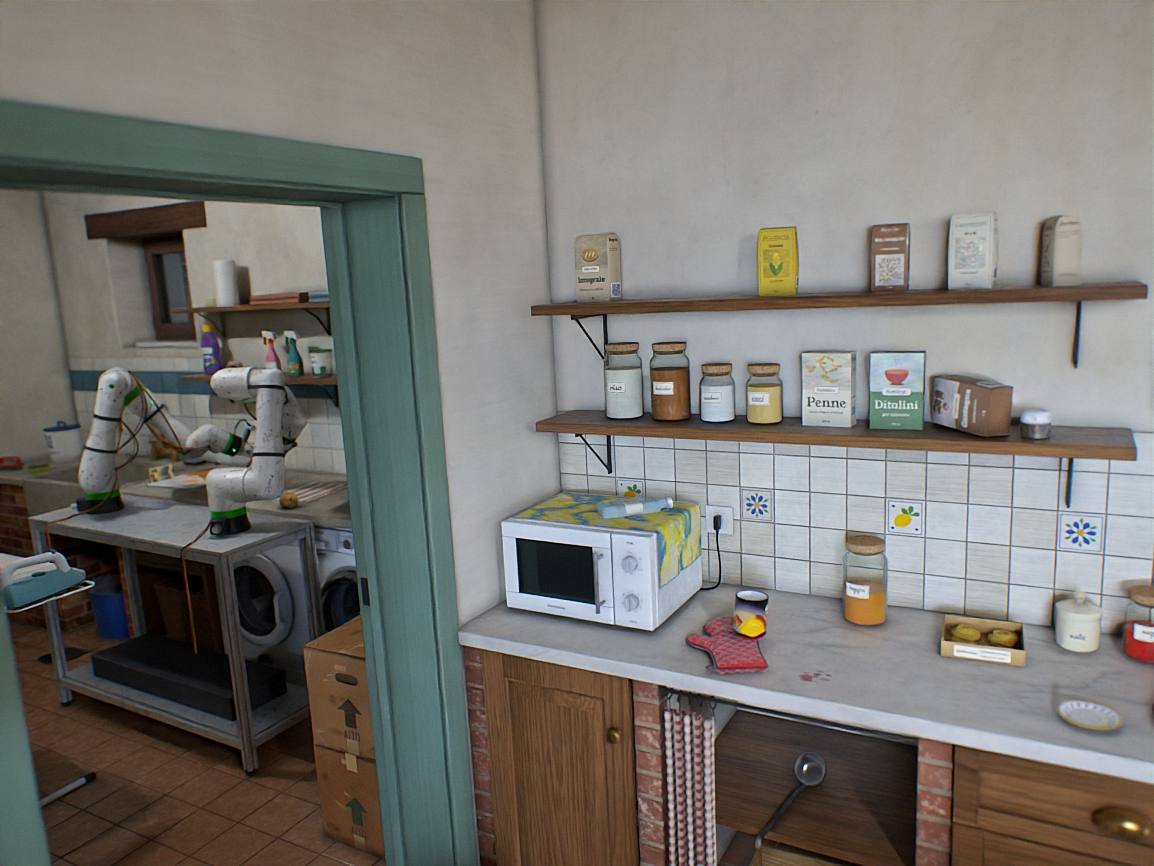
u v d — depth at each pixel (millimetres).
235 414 4784
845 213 2274
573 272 2699
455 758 2389
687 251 2505
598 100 2555
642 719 2171
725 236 2442
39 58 1371
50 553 2967
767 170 2353
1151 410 2022
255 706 3579
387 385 2226
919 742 1836
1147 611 2091
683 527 2406
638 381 2510
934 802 1843
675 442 2622
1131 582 2096
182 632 4477
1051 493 2146
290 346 4487
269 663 4101
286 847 2920
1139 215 1966
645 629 2282
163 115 1561
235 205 4497
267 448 3393
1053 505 2149
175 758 3520
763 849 2504
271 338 4356
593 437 2759
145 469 4976
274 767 3416
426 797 2431
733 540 2587
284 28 1788
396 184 2080
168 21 1561
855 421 2268
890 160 2198
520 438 2634
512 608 2517
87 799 3263
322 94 1886
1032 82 2020
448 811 2399
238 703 3316
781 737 2503
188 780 3356
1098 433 1996
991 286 2018
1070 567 2156
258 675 3662
